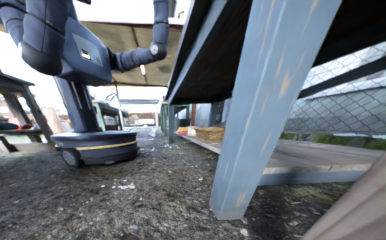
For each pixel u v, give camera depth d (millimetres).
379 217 78
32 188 496
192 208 353
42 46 311
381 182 76
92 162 687
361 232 85
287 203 364
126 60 691
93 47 595
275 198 389
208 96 1285
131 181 535
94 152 658
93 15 1525
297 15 130
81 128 796
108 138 646
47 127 1149
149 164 759
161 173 613
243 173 235
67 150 662
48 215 341
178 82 730
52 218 329
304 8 128
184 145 1401
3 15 346
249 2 290
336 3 127
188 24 349
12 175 641
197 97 1320
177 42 1982
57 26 296
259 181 262
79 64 555
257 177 241
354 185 87
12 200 417
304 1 125
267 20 144
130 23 1612
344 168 246
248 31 174
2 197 437
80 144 626
